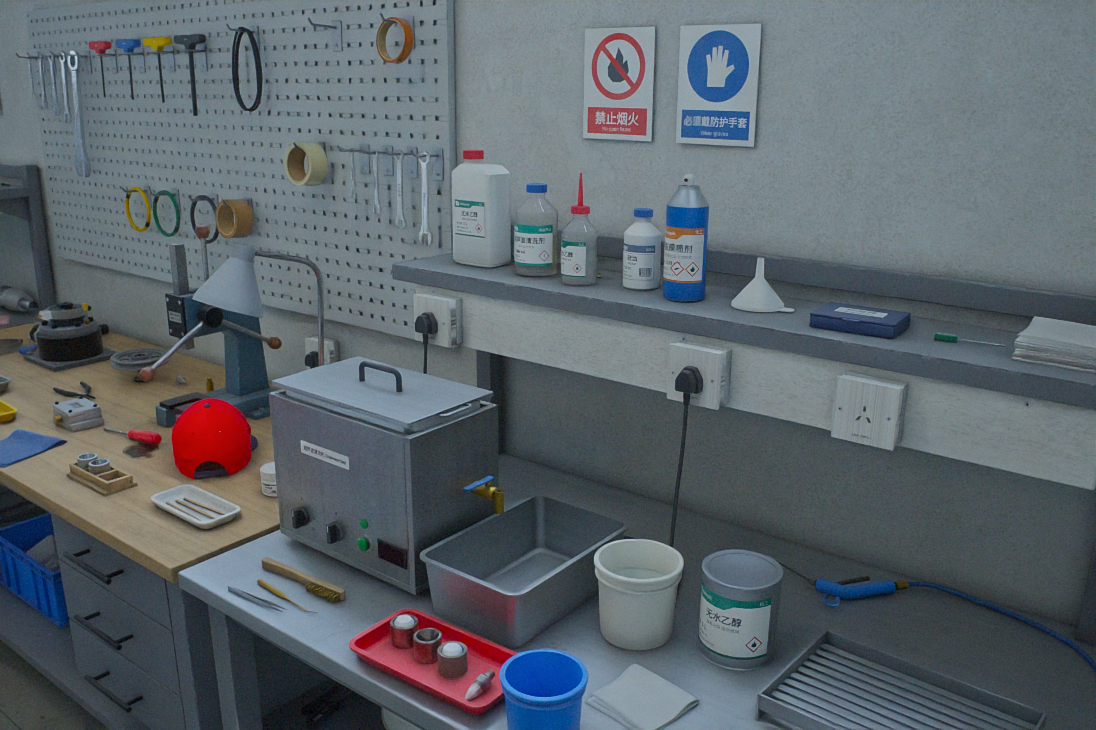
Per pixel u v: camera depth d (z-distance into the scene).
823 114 1.485
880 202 1.461
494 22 1.839
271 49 2.230
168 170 2.615
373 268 2.179
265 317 2.525
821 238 1.533
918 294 1.419
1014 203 1.343
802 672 1.264
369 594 1.496
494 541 1.550
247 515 1.764
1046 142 1.299
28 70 3.047
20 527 2.798
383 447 1.432
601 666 1.316
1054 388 1.121
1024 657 1.337
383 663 1.274
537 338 1.618
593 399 1.899
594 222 1.801
